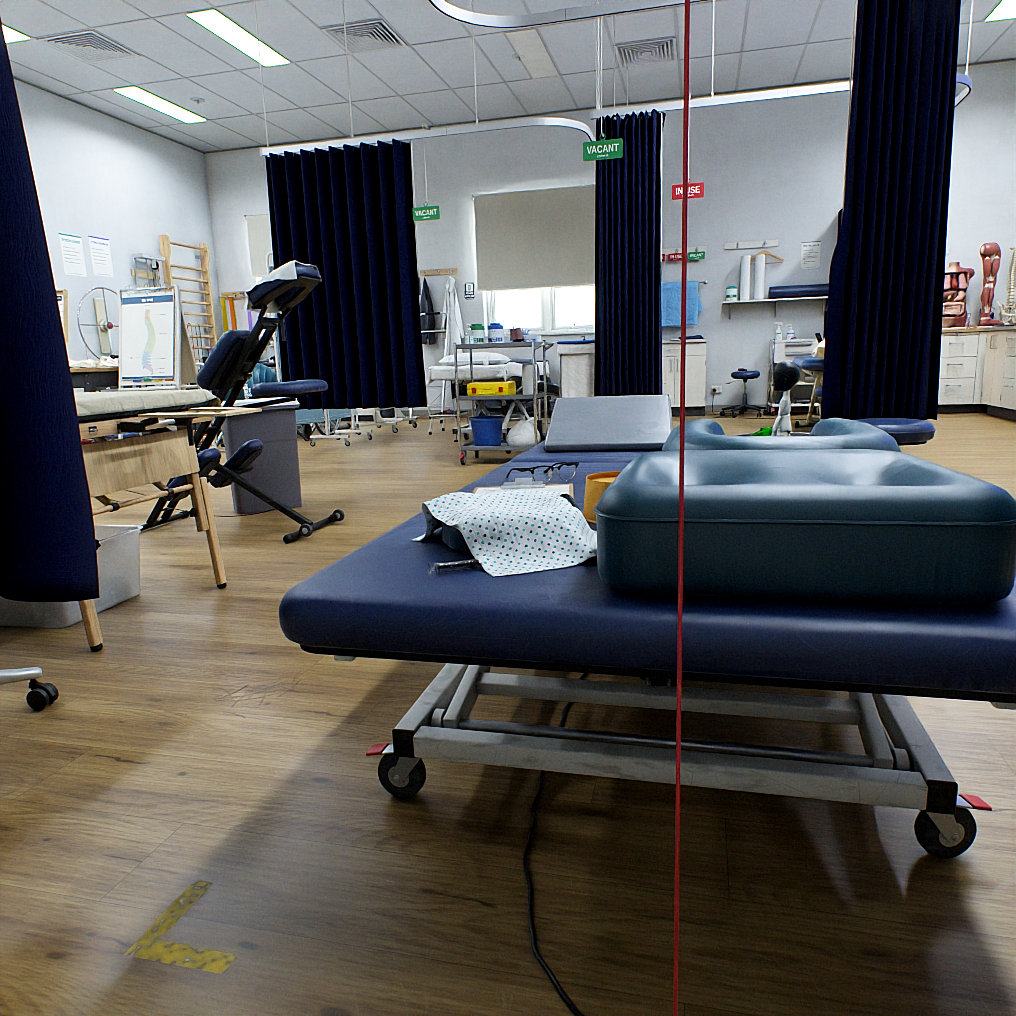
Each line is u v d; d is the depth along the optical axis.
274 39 6.583
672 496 0.898
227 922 1.054
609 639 0.872
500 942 1.001
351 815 1.292
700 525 0.884
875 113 3.054
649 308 4.894
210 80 7.477
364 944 1.006
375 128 9.205
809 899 1.059
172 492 2.419
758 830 1.215
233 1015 0.903
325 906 1.078
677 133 8.538
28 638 2.208
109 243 8.411
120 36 6.420
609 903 1.065
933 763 1.105
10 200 1.202
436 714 1.321
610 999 0.907
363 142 5.068
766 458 1.115
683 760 1.146
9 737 1.611
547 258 9.099
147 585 2.706
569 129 8.810
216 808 1.327
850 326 3.231
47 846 1.237
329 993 0.929
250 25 6.296
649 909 1.051
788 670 0.830
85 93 7.712
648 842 1.194
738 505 0.876
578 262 9.019
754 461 1.109
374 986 0.937
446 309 9.494
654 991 0.916
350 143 5.091
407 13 6.178
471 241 9.358
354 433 8.161
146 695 1.795
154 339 5.088
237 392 3.486
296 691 1.789
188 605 2.463
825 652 0.815
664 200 8.717
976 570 0.831
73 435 1.307
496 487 1.712
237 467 3.667
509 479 1.842
